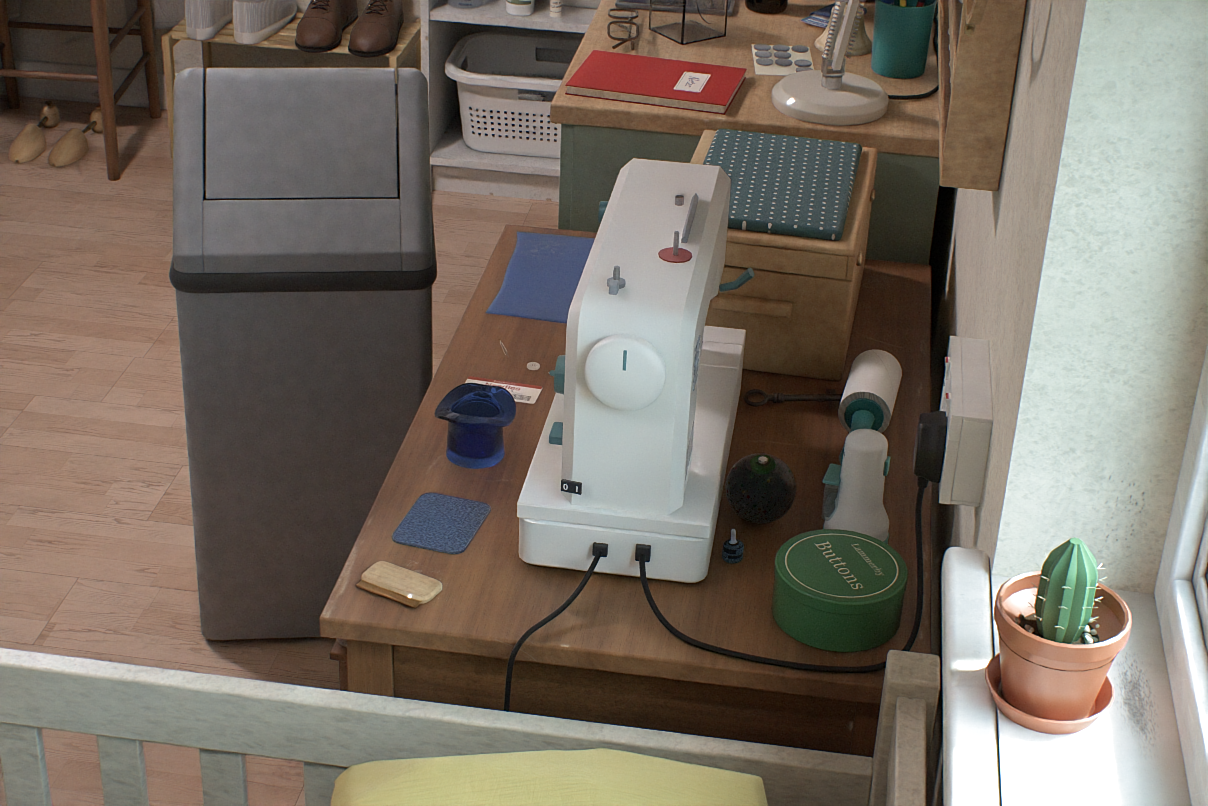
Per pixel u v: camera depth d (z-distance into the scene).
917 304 2.360
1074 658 1.272
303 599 2.896
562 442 1.777
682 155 2.475
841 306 2.134
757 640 1.748
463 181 4.446
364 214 2.642
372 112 2.673
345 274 2.639
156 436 3.458
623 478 1.773
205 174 2.667
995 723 1.327
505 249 2.453
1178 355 1.369
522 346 2.225
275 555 2.853
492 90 4.333
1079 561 1.276
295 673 2.877
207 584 2.866
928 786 1.873
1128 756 1.297
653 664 1.722
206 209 2.620
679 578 1.807
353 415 2.751
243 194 2.630
